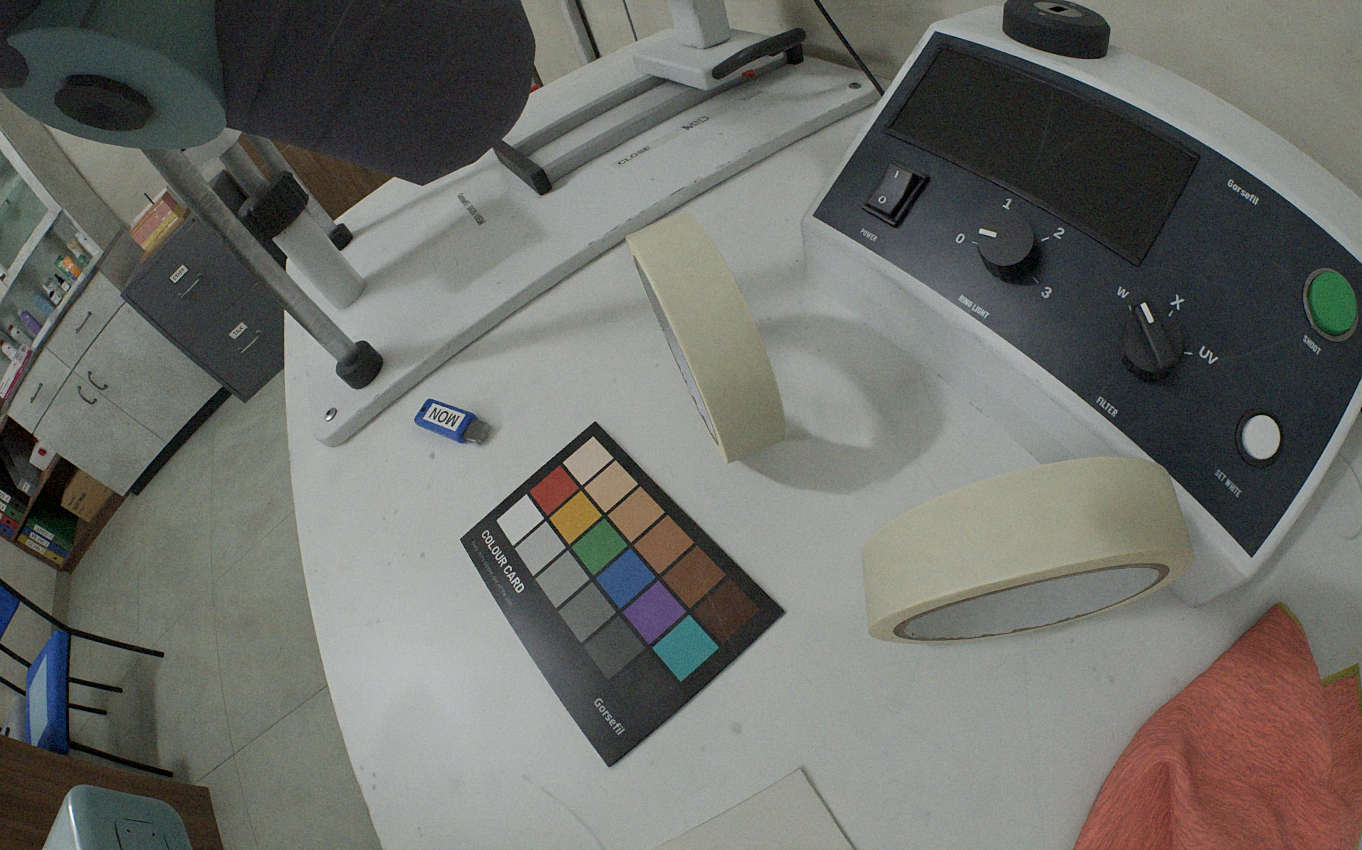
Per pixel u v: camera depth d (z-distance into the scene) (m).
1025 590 0.160
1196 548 0.133
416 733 0.197
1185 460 0.133
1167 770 0.115
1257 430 0.112
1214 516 0.124
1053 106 0.163
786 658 0.184
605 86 0.479
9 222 0.887
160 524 1.557
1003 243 0.168
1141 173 0.142
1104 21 0.150
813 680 0.177
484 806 0.175
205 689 1.097
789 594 0.196
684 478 0.234
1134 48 0.205
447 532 0.249
